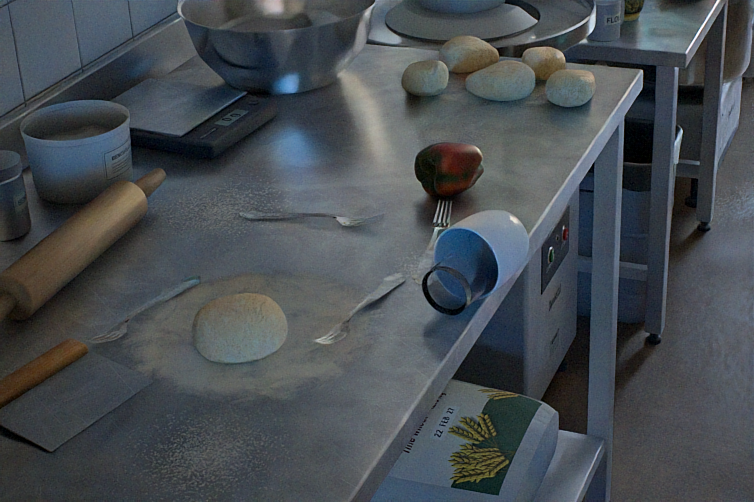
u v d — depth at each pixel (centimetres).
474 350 276.9
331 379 146.4
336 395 143.6
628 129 332.3
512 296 267.7
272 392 144.6
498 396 246.8
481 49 226.3
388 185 189.4
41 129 195.2
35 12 200.8
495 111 211.7
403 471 230.1
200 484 131.0
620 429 290.1
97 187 188.3
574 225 294.1
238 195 188.7
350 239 175.4
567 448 251.3
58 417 141.4
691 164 362.5
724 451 281.4
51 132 196.6
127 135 190.6
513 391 277.6
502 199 183.7
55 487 131.6
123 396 144.8
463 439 235.3
